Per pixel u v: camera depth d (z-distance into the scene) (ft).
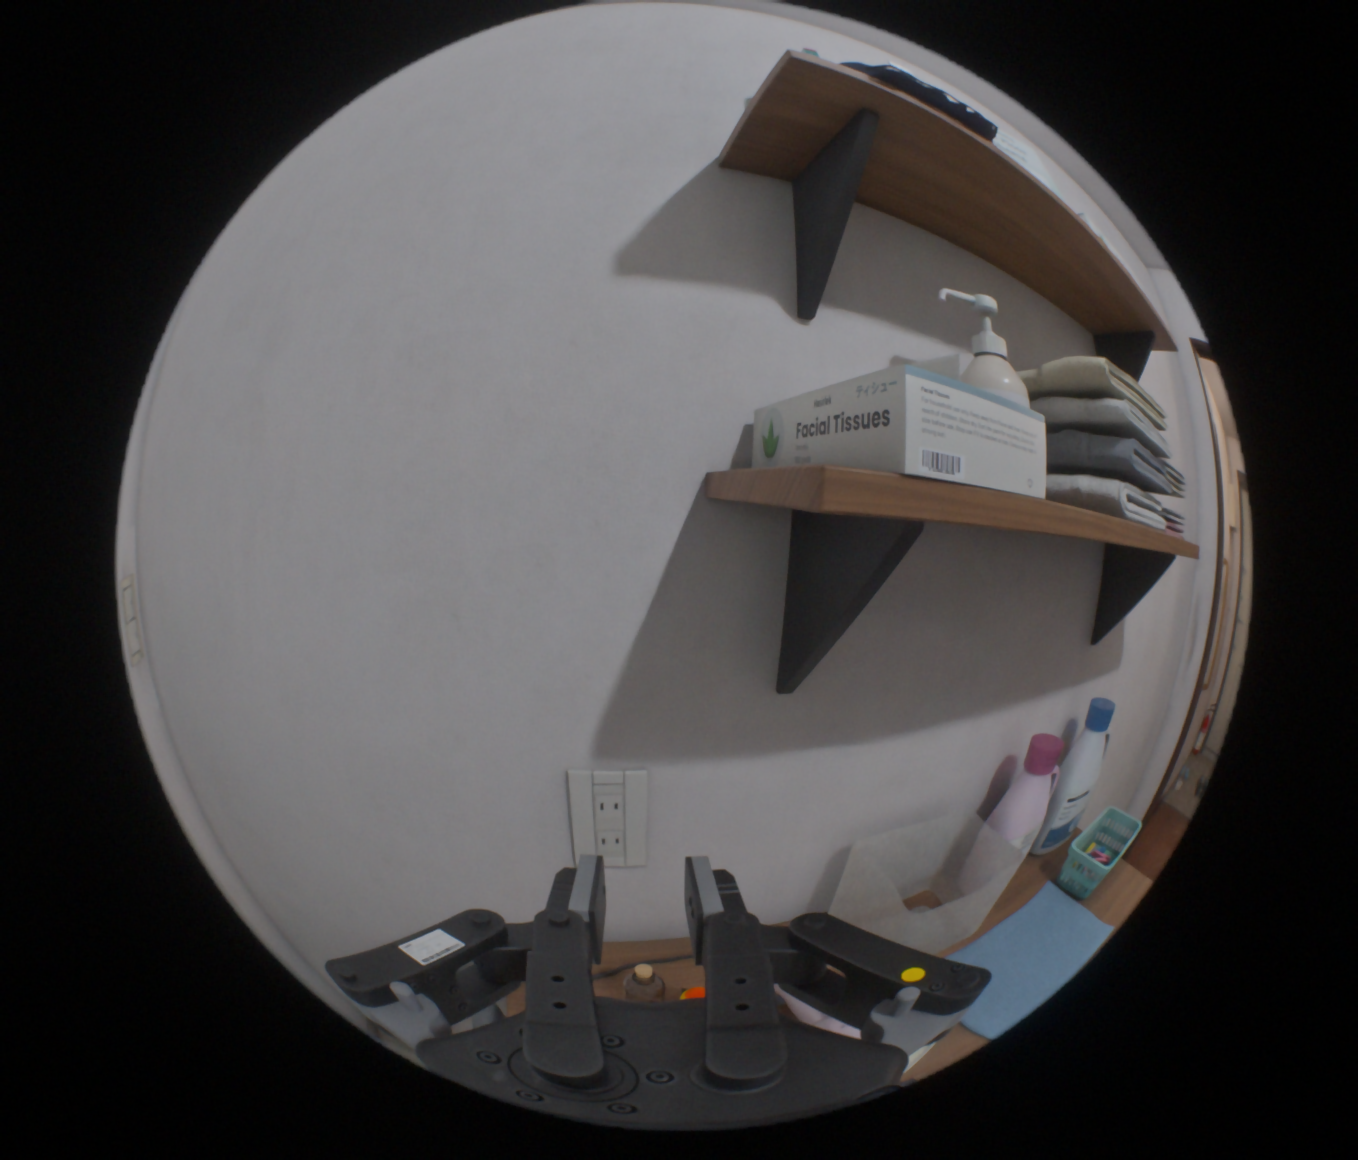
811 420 0.943
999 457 0.707
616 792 1.346
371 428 1.087
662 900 1.471
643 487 1.256
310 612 1.112
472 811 1.291
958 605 1.511
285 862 1.153
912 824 1.649
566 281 1.132
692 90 1.055
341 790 1.192
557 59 0.902
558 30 0.806
